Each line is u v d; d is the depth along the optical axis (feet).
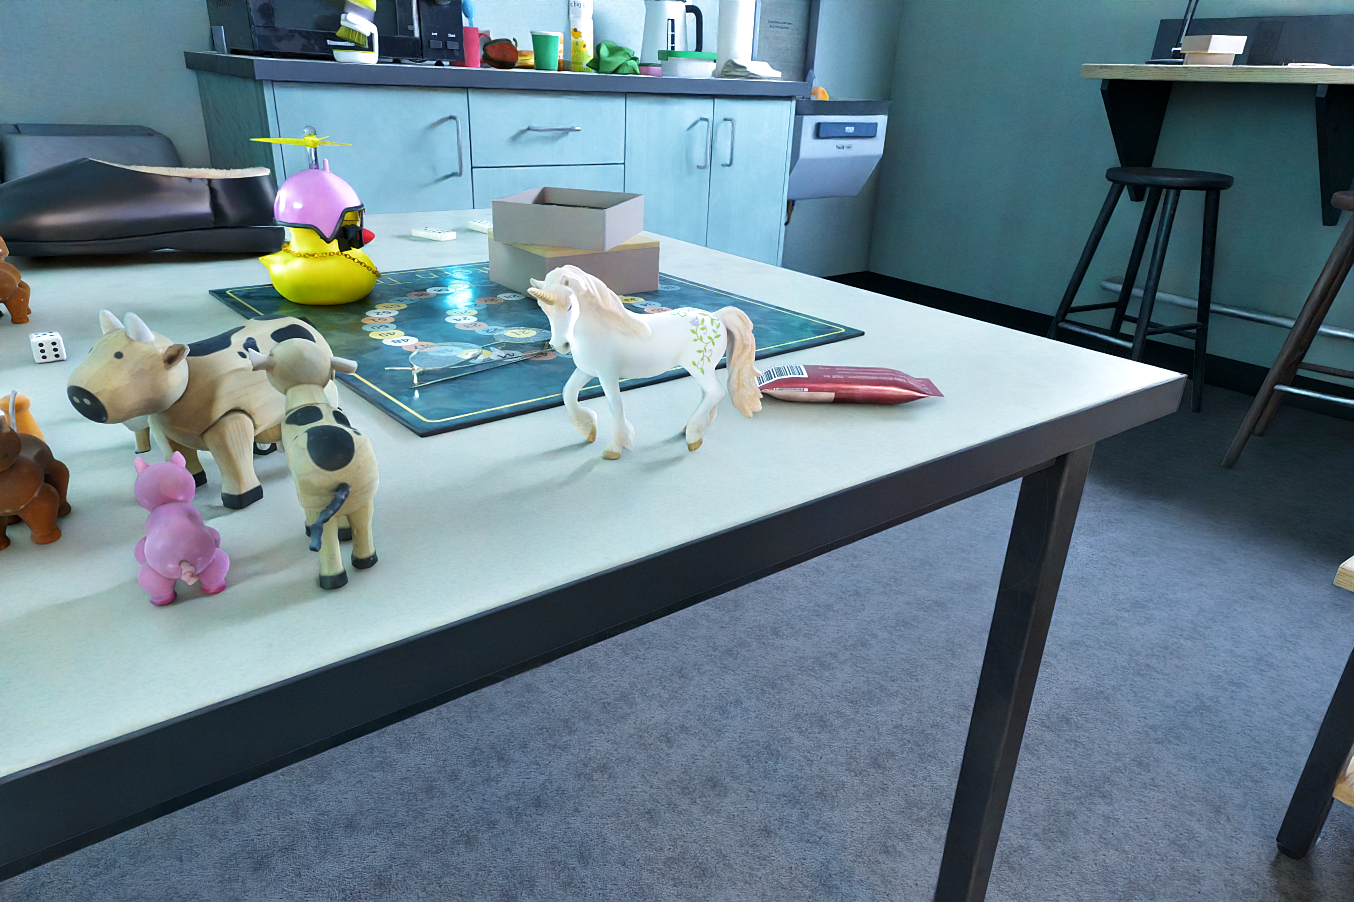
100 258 2.759
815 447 1.627
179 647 1.011
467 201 7.394
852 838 3.927
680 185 8.645
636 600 1.254
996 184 11.718
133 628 1.040
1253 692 5.021
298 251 2.302
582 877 3.679
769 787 4.179
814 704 4.740
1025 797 4.201
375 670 1.029
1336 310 9.128
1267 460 8.170
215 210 2.744
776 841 3.892
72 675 0.961
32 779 0.843
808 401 1.834
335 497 1.053
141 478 1.120
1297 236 9.253
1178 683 5.061
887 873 3.766
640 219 2.712
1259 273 9.583
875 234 13.428
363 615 1.081
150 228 2.673
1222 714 4.832
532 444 1.583
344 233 2.289
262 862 3.693
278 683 0.965
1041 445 1.825
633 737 4.447
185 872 3.639
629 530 1.305
